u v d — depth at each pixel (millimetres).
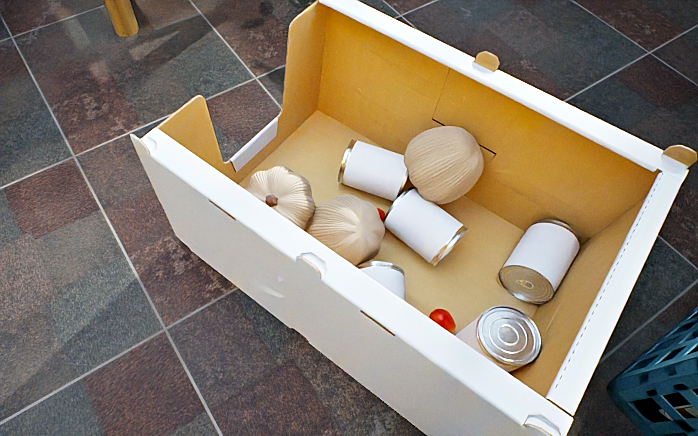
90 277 702
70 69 921
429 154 646
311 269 435
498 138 654
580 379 396
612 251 553
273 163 812
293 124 828
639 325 683
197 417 607
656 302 701
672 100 913
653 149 524
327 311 495
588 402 627
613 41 997
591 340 413
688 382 502
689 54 981
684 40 1003
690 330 594
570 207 660
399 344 426
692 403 511
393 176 715
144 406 613
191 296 690
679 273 726
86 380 627
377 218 642
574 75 942
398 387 527
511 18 1028
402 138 783
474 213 770
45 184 784
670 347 584
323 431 602
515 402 386
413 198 686
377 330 437
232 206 475
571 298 576
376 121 795
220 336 661
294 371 639
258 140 747
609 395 631
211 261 687
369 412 615
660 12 1050
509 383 393
